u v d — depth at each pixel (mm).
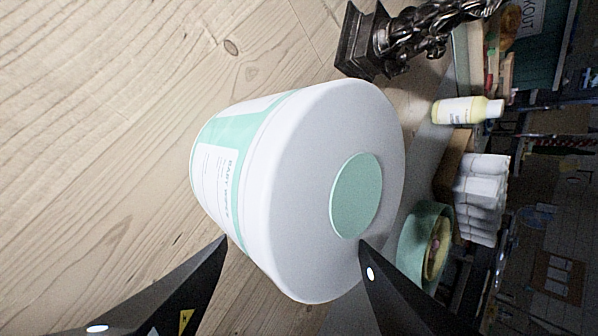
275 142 70
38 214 108
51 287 115
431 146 478
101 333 54
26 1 96
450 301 1317
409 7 192
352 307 351
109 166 123
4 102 96
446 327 59
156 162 138
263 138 77
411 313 66
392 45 210
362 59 228
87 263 123
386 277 80
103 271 129
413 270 416
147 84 129
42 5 99
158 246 146
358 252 110
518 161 2624
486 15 150
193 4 138
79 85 111
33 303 112
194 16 139
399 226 428
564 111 2577
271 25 176
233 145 94
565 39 1584
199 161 127
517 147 2642
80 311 125
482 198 499
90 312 128
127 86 123
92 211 121
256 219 71
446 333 58
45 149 106
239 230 86
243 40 163
